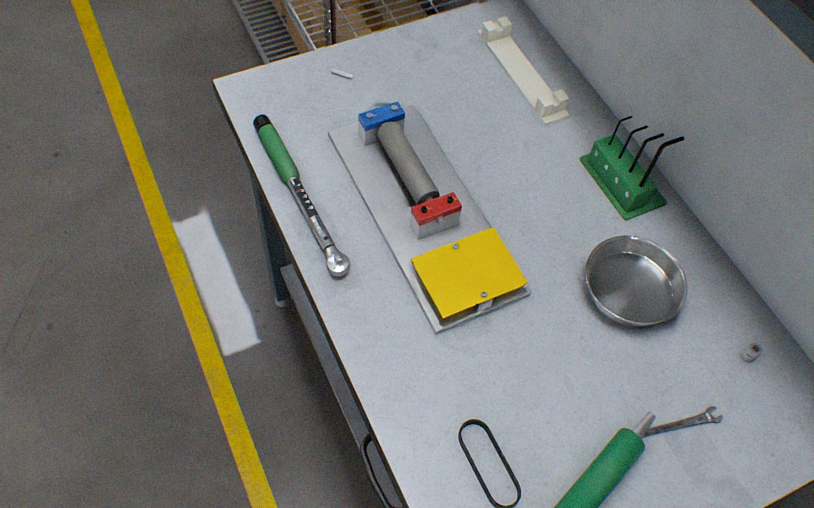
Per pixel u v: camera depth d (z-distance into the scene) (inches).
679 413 41.42
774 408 41.87
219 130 88.58
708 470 39.82
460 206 45.09
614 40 50.01
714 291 45.67
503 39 55.99
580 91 53.91
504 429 40.41
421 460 39.29
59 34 95.51
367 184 47.95
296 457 68.77
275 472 67.96
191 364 72.98
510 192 48.80
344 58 54.41
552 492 38.78
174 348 73.76
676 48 44.88
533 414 40.94
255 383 72.30
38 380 71.33
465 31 56.57
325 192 48.03
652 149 50.26
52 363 72.29
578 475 39.31
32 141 86.28
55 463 67.35
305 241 46.00
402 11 78.70
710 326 44.38
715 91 43.16
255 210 82.85
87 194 82.81
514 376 42.05
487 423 40.53
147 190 83.49
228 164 86.00
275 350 74.21
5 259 78.00
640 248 45.87
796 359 43.54
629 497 38.85
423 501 38.19
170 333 74.58
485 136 51.21
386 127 47.77
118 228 80.70
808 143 38.43
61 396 70.62
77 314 75.14
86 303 75.83
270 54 95.58
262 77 53.01
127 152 86.14
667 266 45.28
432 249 45.62
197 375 72.42
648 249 45.69
